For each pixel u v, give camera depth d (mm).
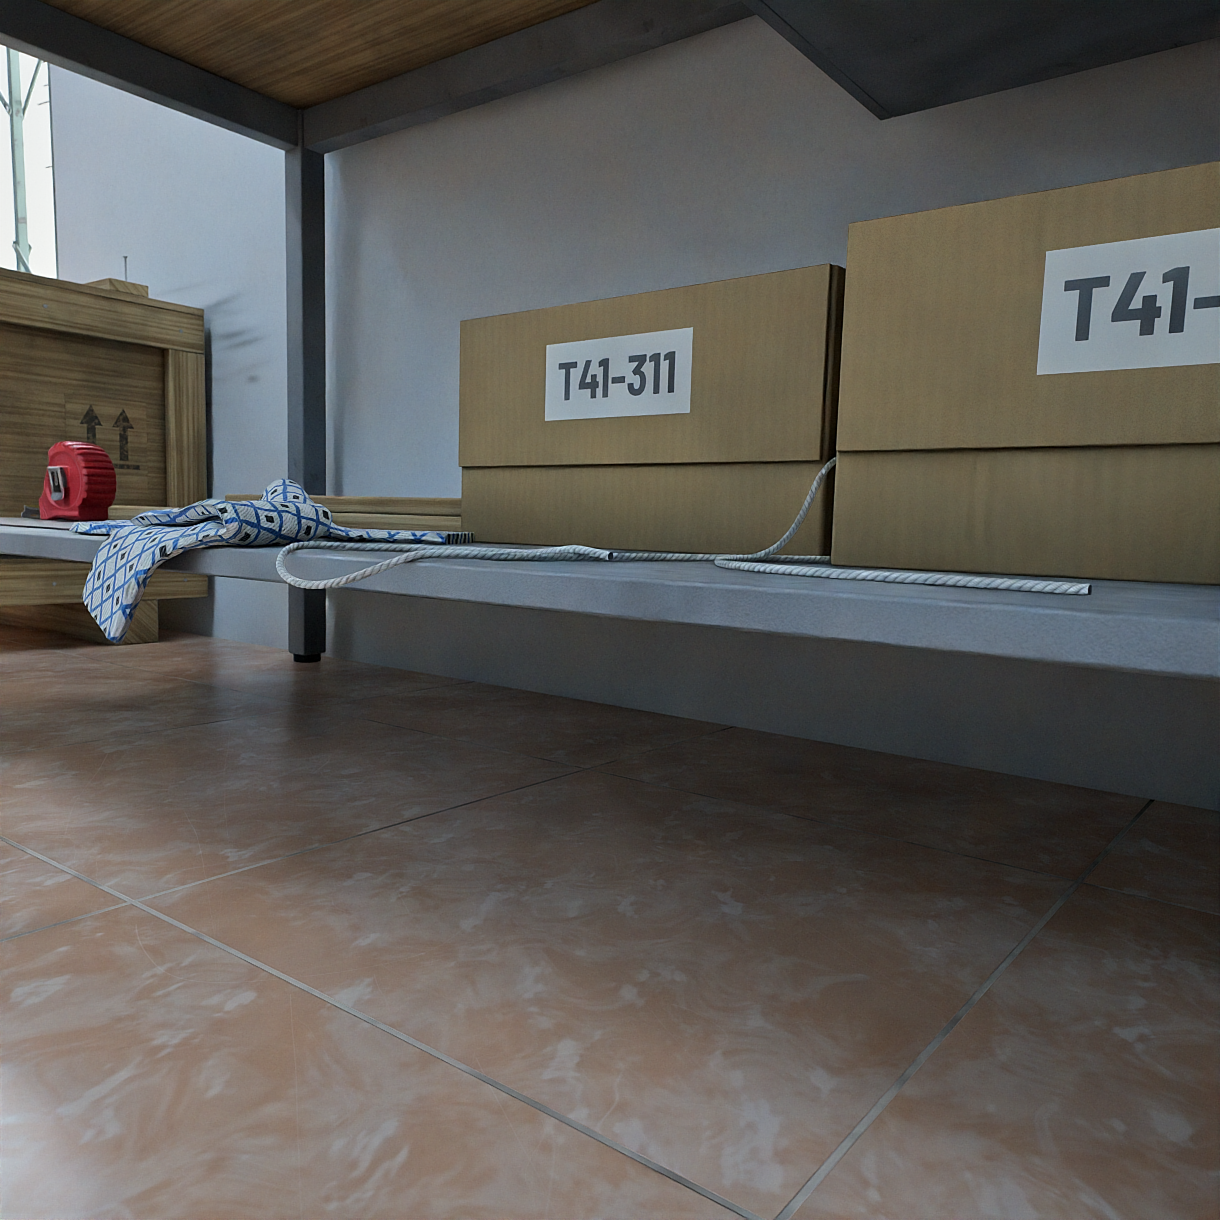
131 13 1120
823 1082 394
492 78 1145
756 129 1018
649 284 1109
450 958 493
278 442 1548
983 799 814
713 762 909
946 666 930
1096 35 708
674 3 993
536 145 1197
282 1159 340
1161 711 825
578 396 651
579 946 511
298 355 1390
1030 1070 409
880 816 756
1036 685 882
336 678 1308
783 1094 385
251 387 1583
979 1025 444
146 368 1574
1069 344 412
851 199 961
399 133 1340
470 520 730
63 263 1929
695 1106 375
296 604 1427
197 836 666
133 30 1159
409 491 1371
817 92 976
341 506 1043
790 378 552
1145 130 810
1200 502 392
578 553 451
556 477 673
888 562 466
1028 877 634
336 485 1468
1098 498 413
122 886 577
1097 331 406
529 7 1070
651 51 1090
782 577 364
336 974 473
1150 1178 345
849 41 721
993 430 431
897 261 451
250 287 1568
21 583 1439
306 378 1392
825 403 544
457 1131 357
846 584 331
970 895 600
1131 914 580
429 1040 416
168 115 1676
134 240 1768
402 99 1237
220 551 491
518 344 684
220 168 1596
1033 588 316
